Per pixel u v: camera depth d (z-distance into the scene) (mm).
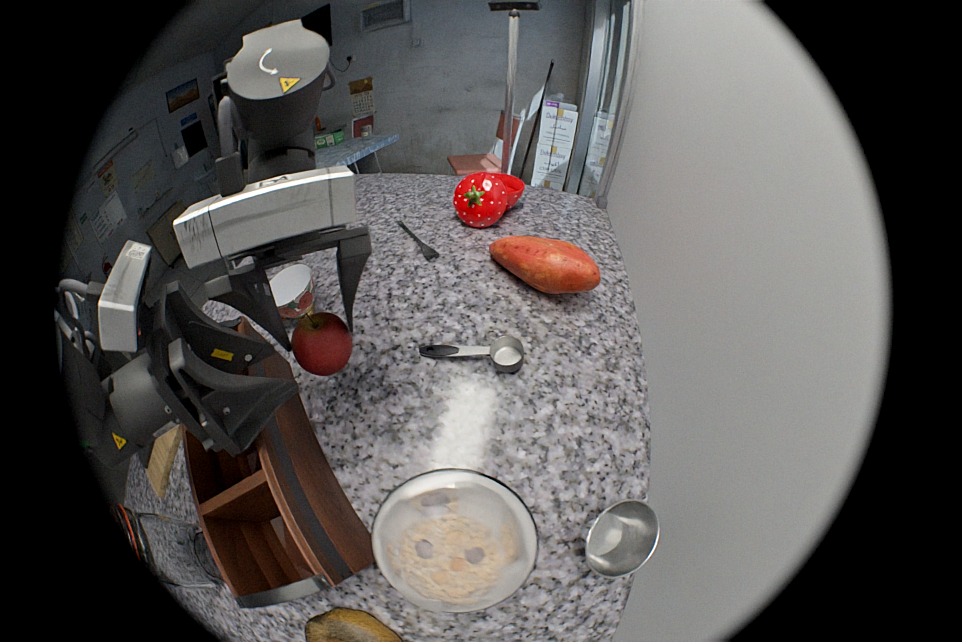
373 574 144
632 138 427
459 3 1009
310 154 141
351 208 99
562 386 298
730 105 111
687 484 143
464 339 344
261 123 76
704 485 121
